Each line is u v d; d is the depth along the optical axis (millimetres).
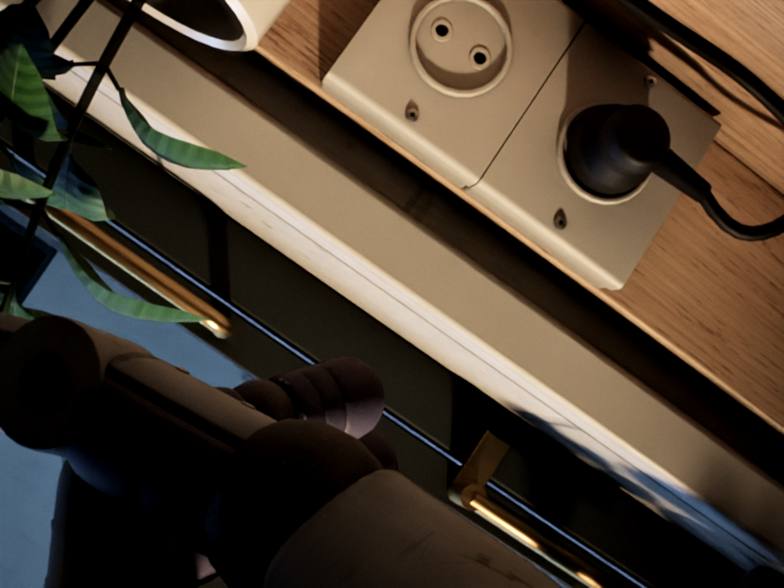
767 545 540
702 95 512
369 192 512
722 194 544
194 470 150
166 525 155
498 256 546
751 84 464
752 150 529
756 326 544
